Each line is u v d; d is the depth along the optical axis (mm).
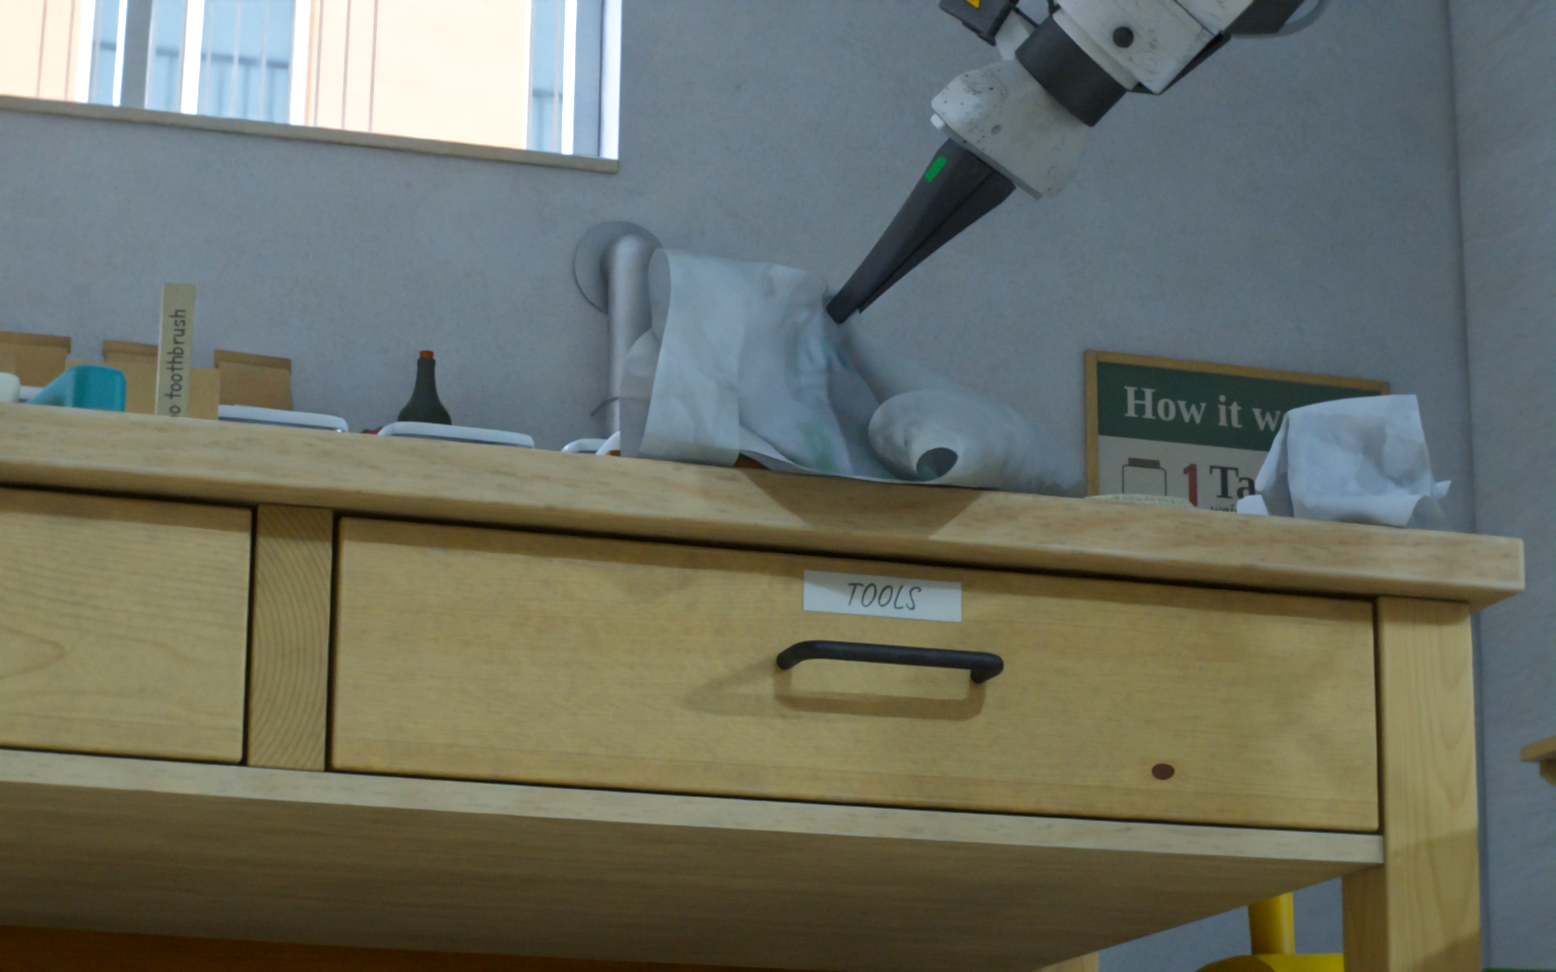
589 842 1882
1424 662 1977
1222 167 5646
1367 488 1996
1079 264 5523
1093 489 5424
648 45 5383
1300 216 5669
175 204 5090
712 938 2270
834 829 1849
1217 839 1916
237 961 2424
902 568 1894
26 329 4977
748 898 2086
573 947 2324
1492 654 5540
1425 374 5673
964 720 1885
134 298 5037
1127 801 1903
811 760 1853
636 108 5352
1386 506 1959
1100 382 5474
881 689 1874
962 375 5414
